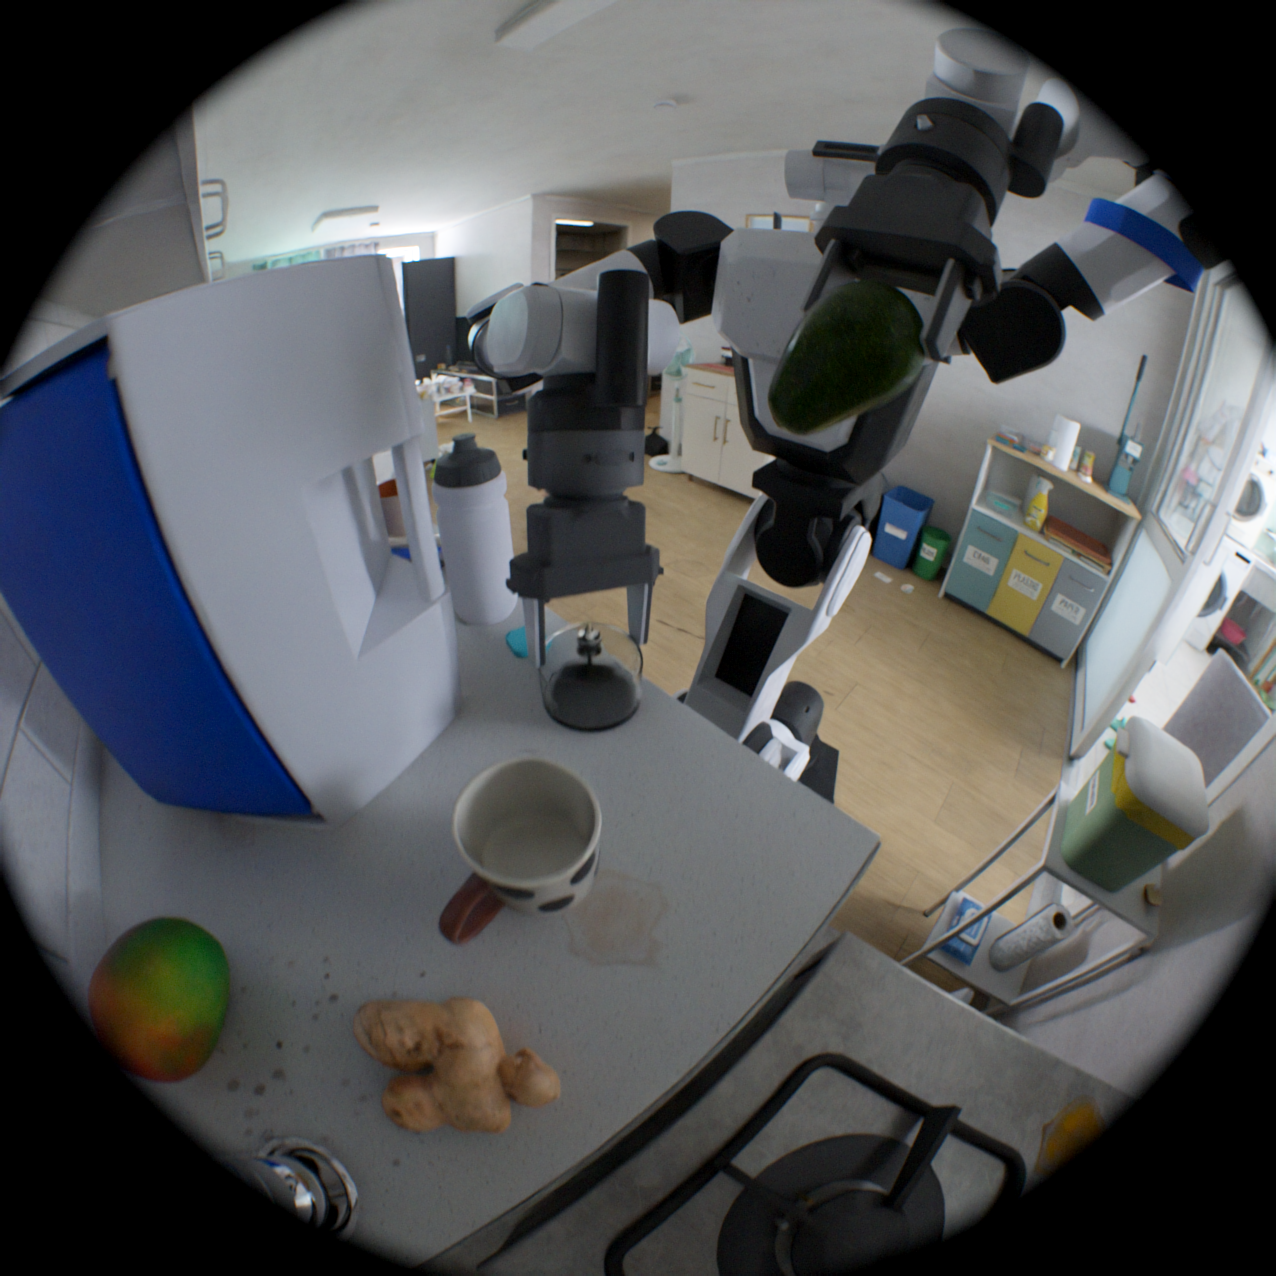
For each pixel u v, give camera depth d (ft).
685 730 1.390
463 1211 0.372
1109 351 4.203
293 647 0.804
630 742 1.350
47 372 0.343
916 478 7.880
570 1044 0.703
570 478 1.075
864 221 0.655
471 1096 0.513
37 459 0.327
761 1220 0.421
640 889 1.005
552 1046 0.695
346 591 0.932
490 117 4.647
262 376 0.557
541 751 1.308
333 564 0.864
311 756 0.913
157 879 0.750
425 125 4.456
